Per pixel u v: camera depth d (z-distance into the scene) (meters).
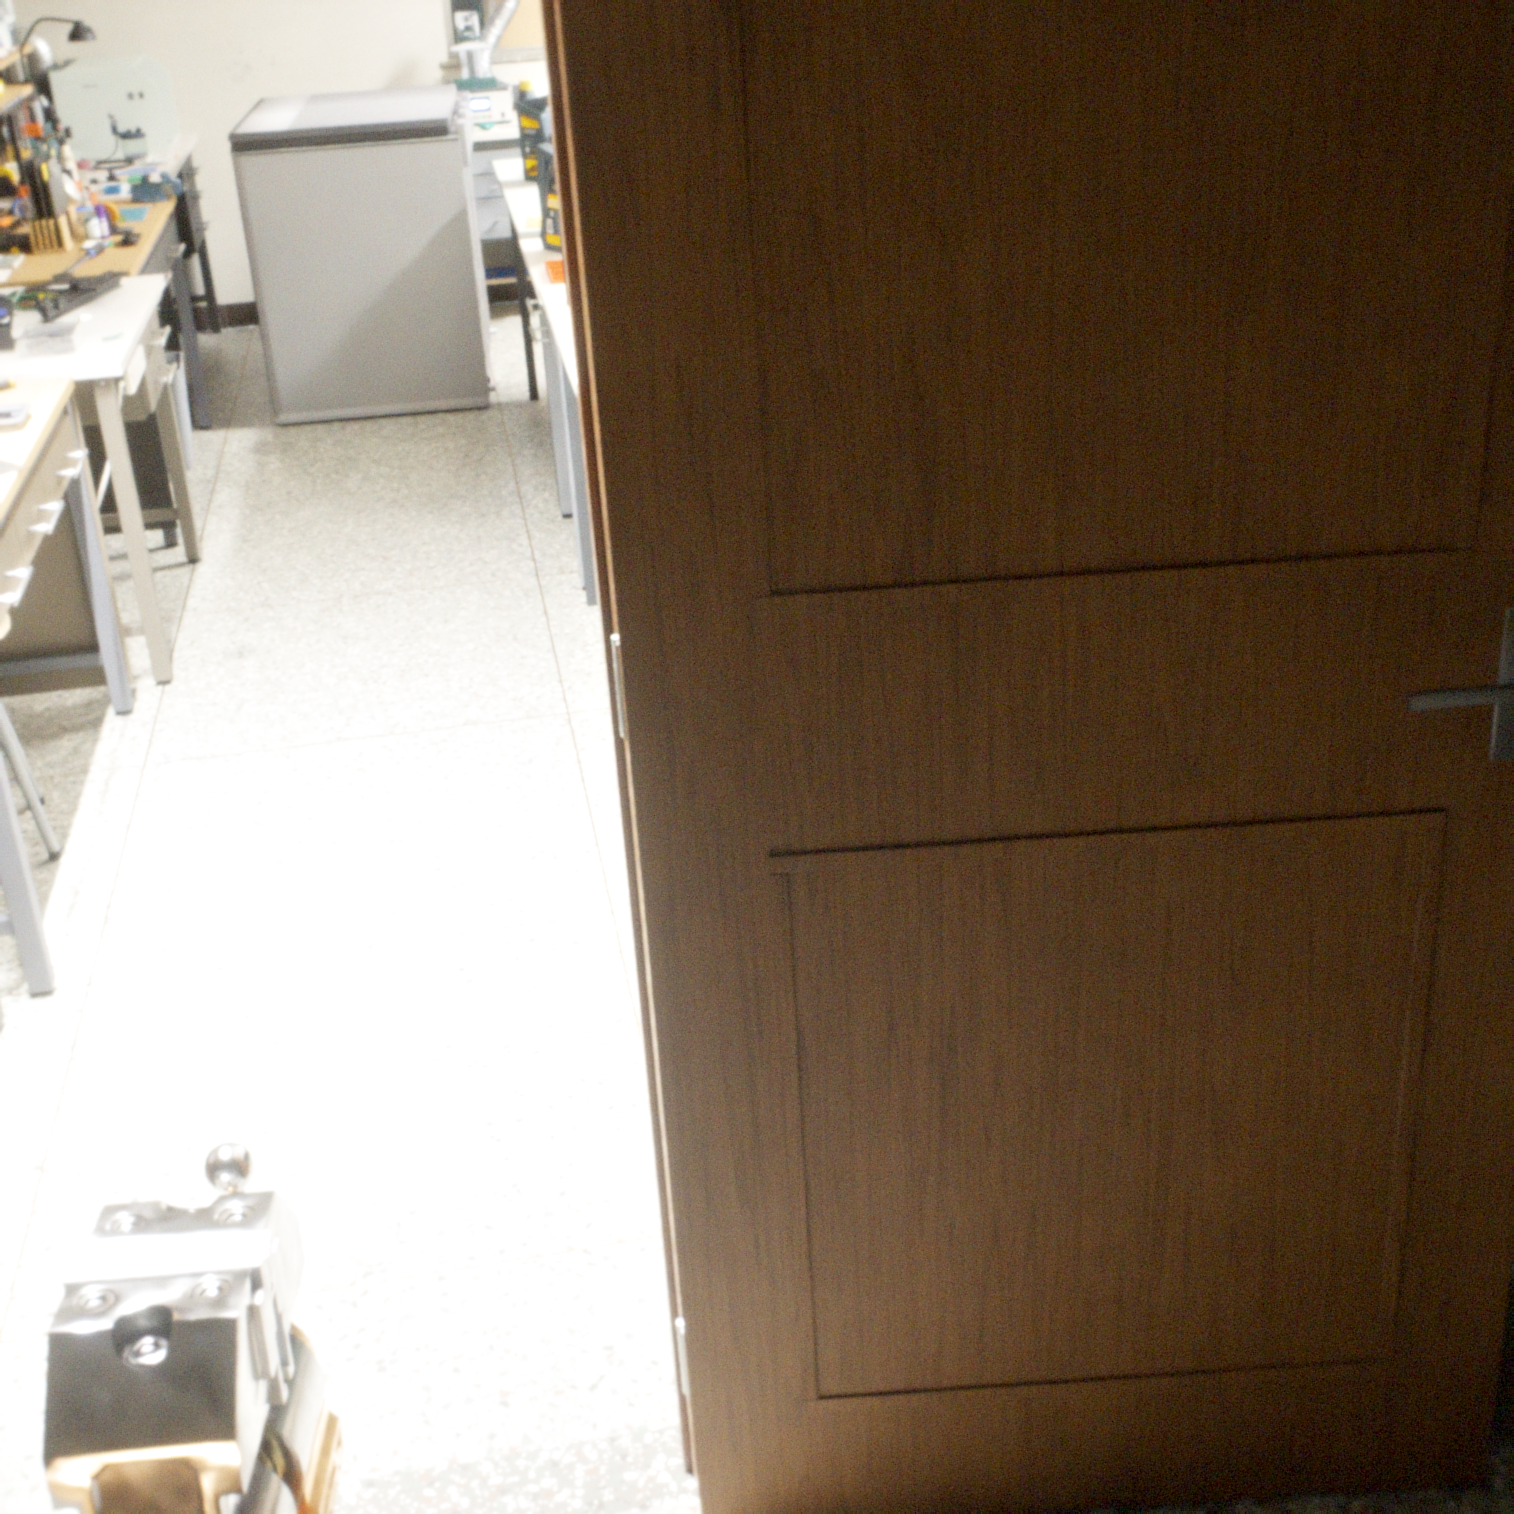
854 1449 2.157
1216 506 1.710
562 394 4.761
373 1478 2.322
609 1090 3.005
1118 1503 2.204
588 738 4.175
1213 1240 2.051
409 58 7.673
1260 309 1.639
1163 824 1.841
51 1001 3.336
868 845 1.840
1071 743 1.803
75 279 4.772
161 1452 1.725
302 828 3.870
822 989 1.906
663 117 1.558
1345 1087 1.975
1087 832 1.842
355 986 3.322
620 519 1.697
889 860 1.843
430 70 7.703
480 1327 2.545
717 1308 2.068
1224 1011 1.932
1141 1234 2.045
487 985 3.301
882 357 1.645
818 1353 2.098
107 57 7.414
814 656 1.758
